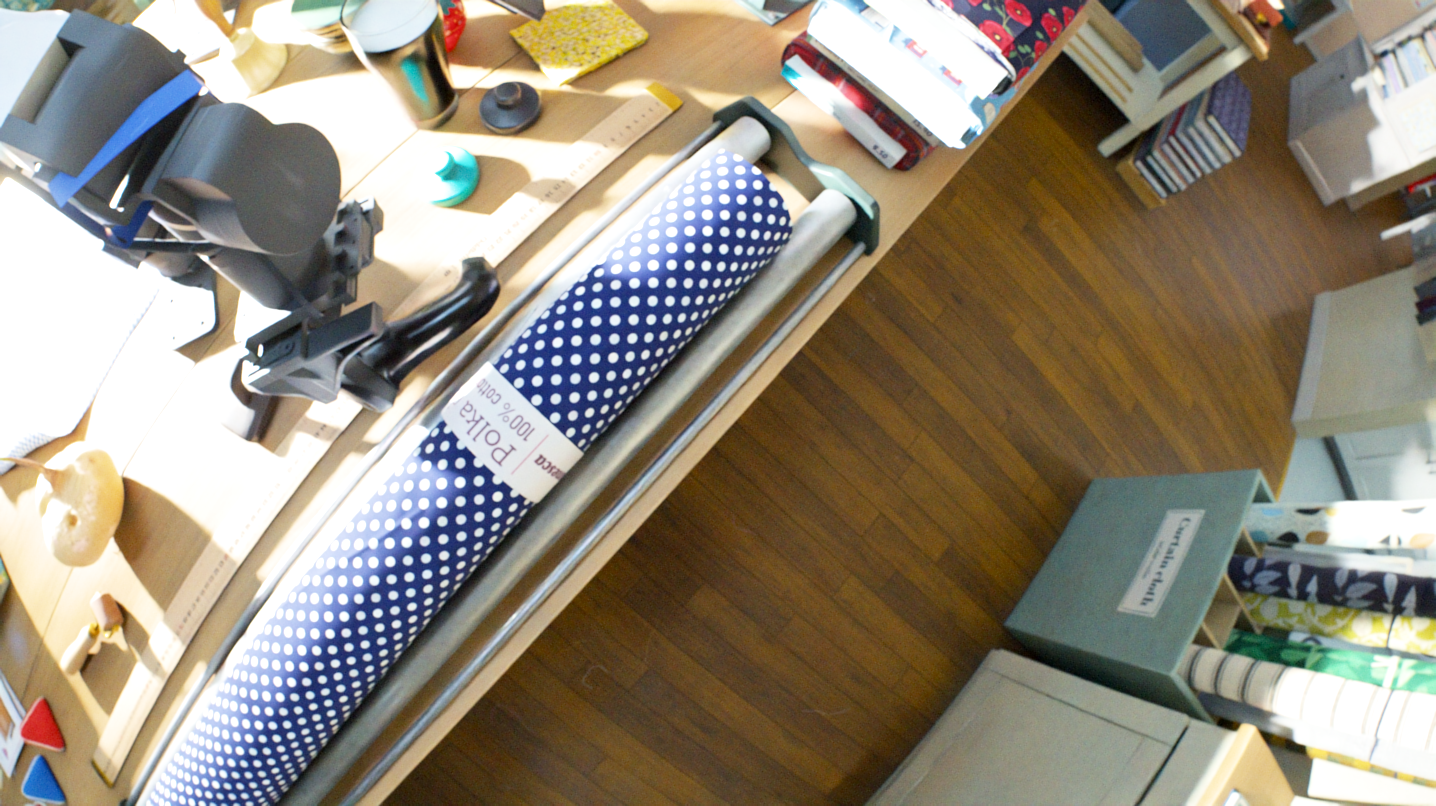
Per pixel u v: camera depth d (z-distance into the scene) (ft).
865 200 1.510
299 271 0.864
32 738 0.830
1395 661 1.613
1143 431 5.219
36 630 1.032
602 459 1.317
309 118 1.484
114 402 1.246
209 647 1.217
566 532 1.457
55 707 0.997
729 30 1.757
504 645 1.387
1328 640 5.633
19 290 1.170
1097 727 2.895
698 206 1.204
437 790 3.709
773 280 1.444
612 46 1.642
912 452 4.726
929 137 1.524
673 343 1.238
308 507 1.345
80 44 0.349
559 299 1.168
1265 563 2.775
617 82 1.661
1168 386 5.379
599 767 3.964
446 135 1.550
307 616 0.962
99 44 0.371
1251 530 3.089
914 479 4.696
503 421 1.077
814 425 4.620
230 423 1.278
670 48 1.710
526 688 3.976
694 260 1.190
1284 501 5.631
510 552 1.252
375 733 1.150
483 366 1.177
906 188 1.767
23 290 1.176
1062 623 4.005
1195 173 4.799
